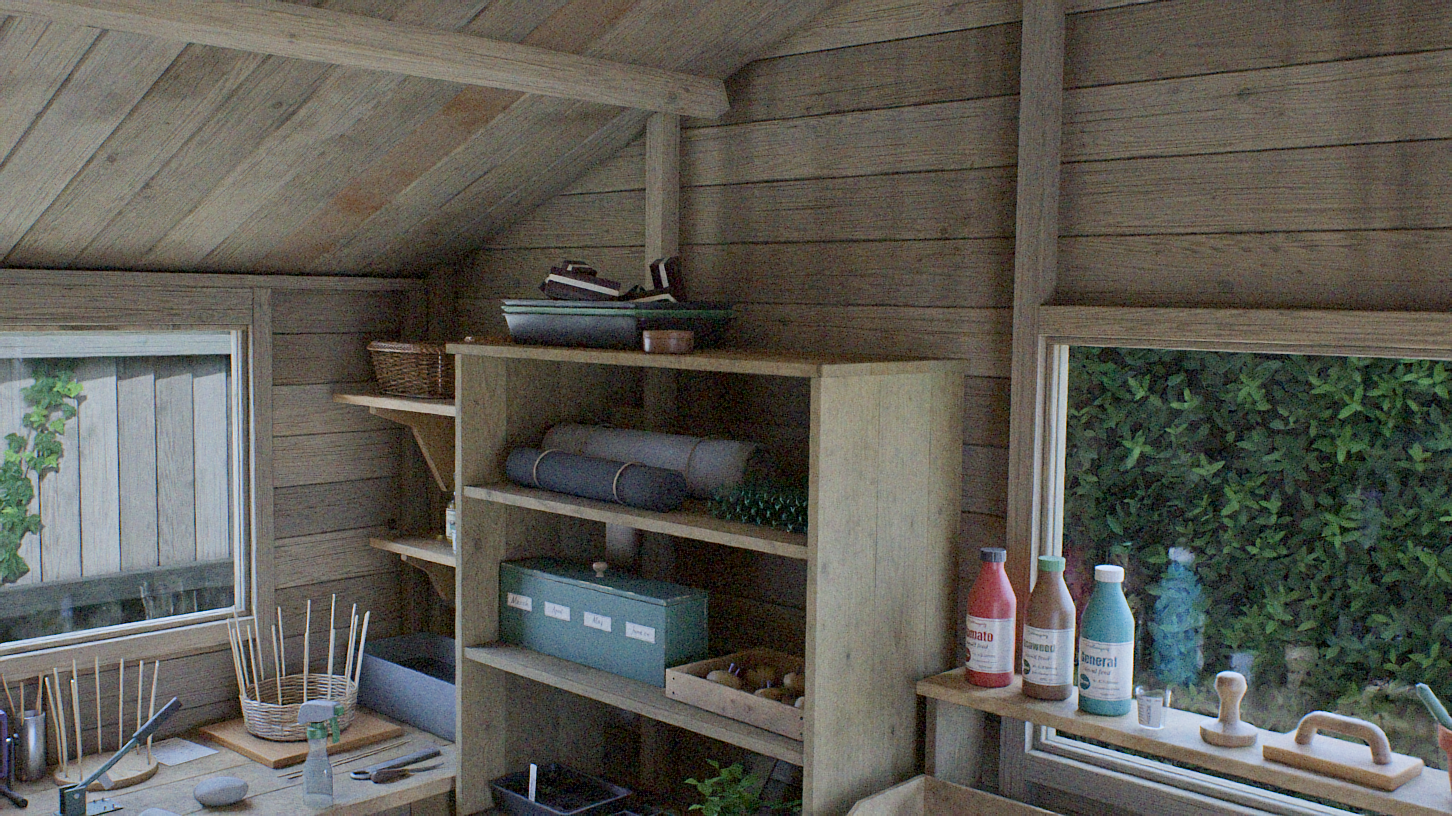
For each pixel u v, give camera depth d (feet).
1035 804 7.051
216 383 12.062
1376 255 5.803
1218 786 6.352
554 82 7.377
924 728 7.033
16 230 7.900
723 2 7.397
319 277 9.739
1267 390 7.891
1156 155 6.466
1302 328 5.884
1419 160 5.667
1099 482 8.608
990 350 7.146
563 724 8.943
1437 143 5.617
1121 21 6.553
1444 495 7.278
